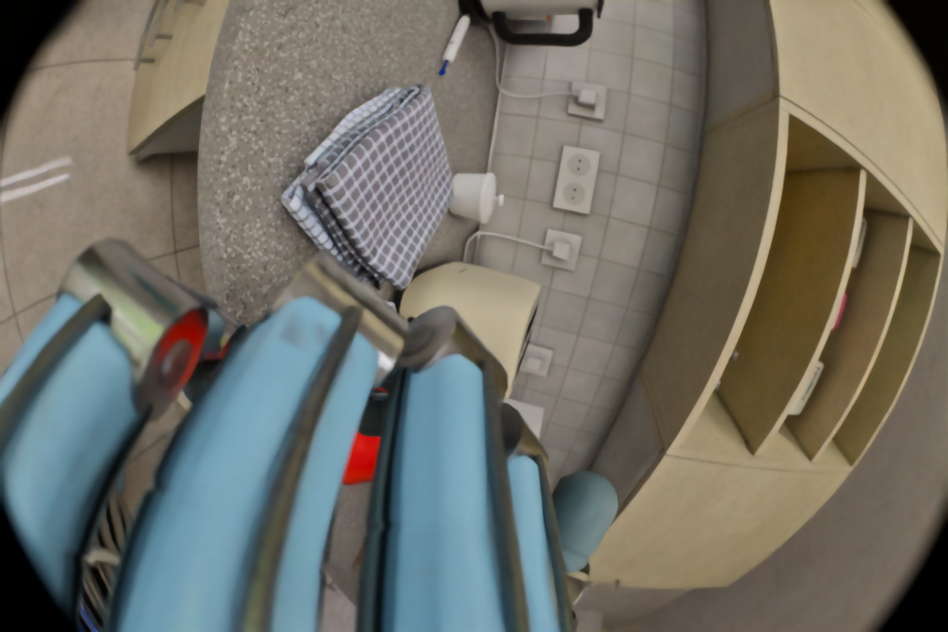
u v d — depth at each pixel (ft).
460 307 1.277
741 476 1.264
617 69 1.600
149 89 0.685
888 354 0.783
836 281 0.828
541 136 1.968
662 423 1.567
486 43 1.455
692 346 1.460
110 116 0.809
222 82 0.365
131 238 1.477
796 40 0.448
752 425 1.357
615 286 2.171
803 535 1.627
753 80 0.816
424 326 0.173
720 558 1.525
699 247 1.585
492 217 2.295
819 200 0.945
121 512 0.649
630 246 2.037
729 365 1.848
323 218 0.682
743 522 1.351
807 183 1.043
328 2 0.466
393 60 0.824
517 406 2.401
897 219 0.501
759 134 0.871
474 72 1.452
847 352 1.000
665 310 2.024
